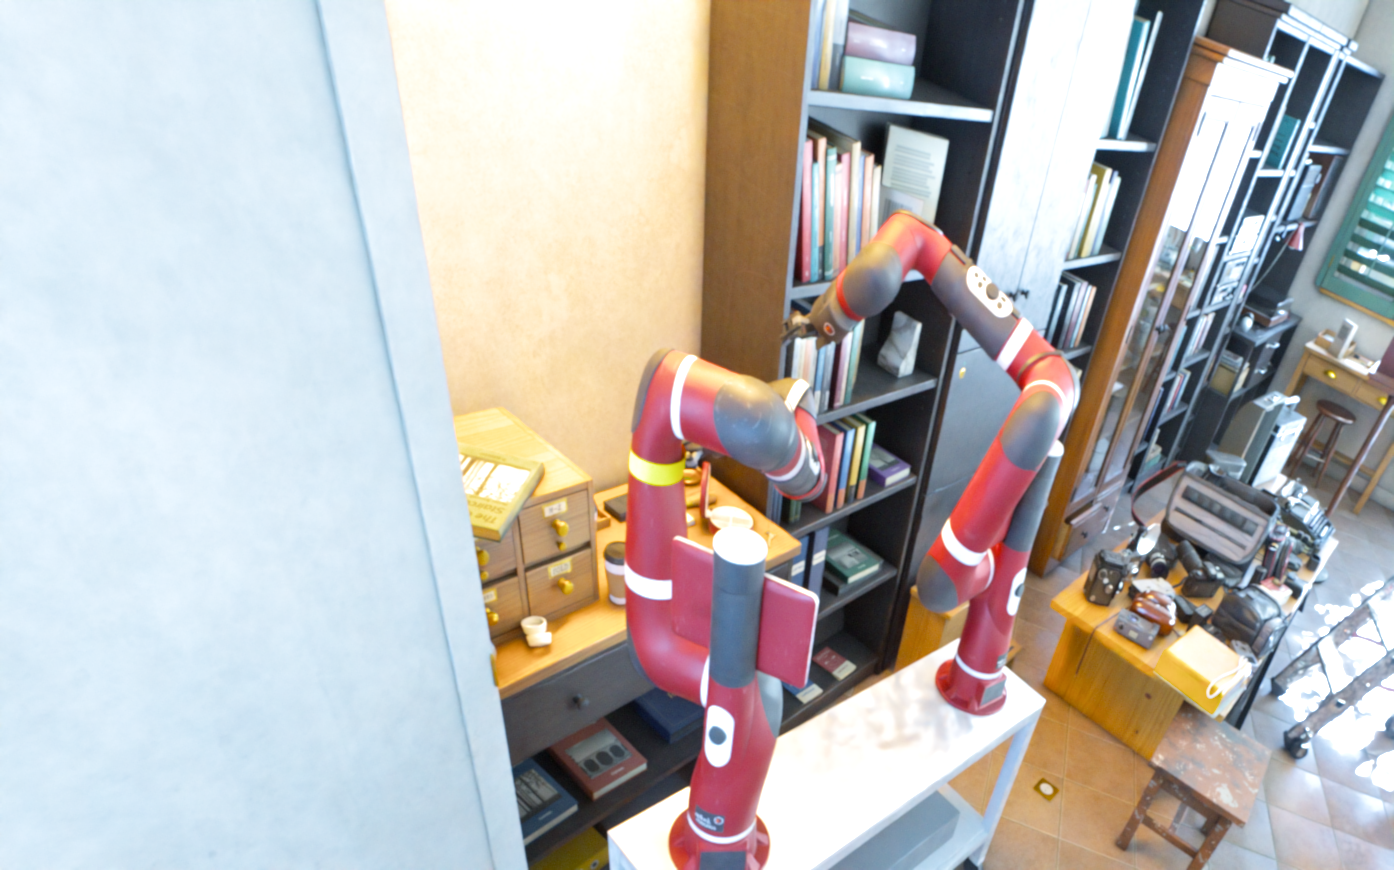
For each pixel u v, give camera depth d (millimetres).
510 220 1500
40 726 804
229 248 742
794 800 1712
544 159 1496
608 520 1861
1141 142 2813
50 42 602
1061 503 3796
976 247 2272
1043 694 3393
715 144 1715
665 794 2346
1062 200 2506
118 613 810
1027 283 2584
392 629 1063
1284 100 3771
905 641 3009
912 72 1774
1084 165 2510
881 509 2829
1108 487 4207
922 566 1777
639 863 1512
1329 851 3179
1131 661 2836
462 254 1461
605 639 1624
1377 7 4986
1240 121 3188
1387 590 3441
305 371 839
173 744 913
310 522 916
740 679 1285
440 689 1172
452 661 1162
